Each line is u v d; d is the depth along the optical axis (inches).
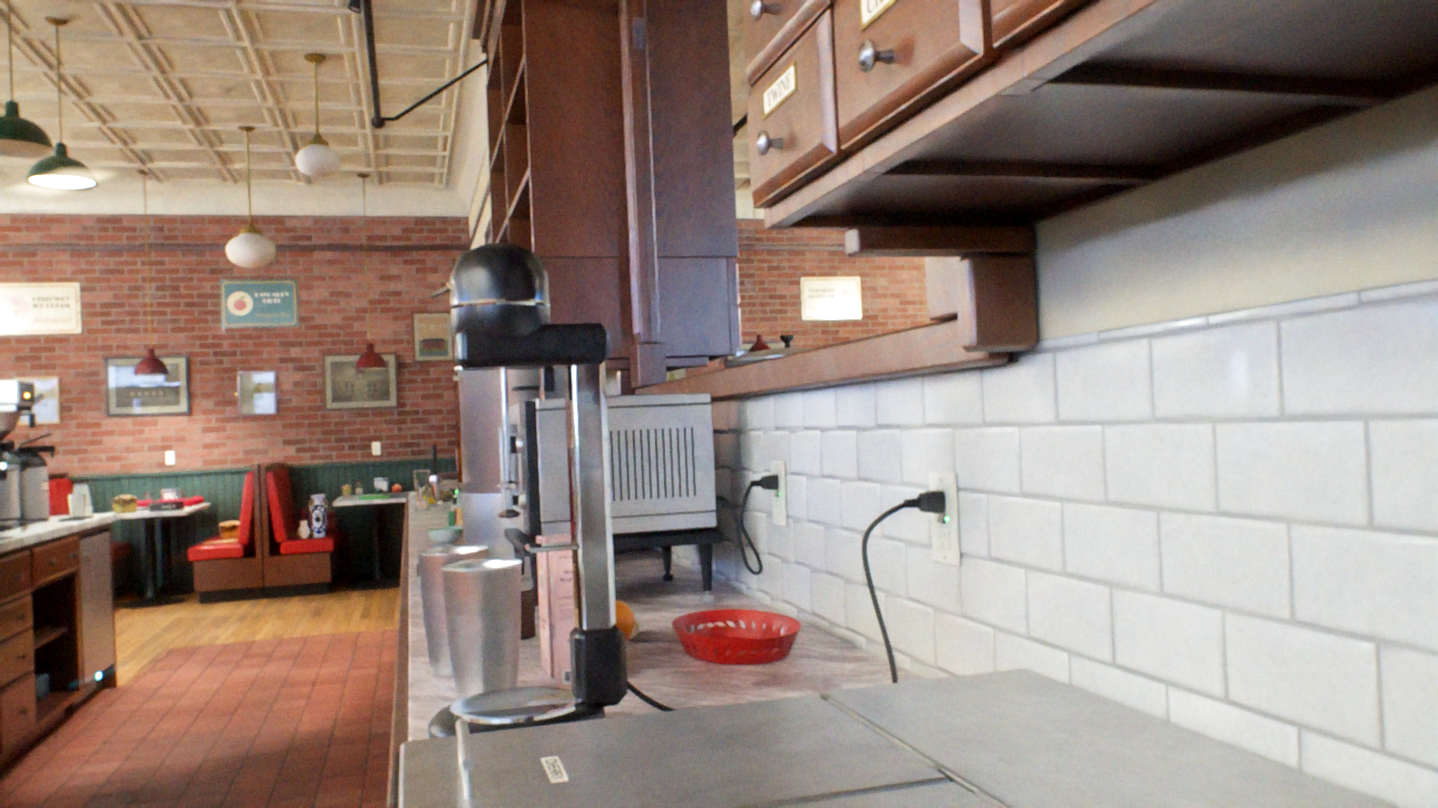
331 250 407.07
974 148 34.04
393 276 413.49
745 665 61.30
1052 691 42.96
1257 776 32.17
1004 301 44.84
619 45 119.53
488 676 53.79
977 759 34.93
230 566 353.17
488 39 163.82
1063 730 37.67
